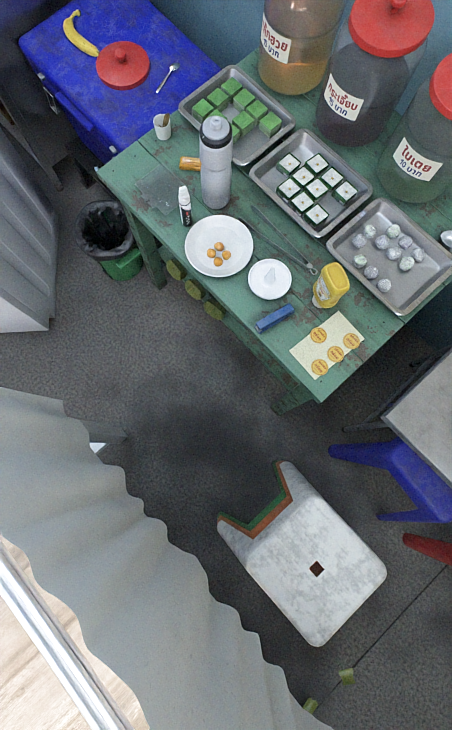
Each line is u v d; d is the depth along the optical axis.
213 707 0.524
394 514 1.476
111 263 1.675
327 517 1.022
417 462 1.251
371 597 1.587
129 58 1.275
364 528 1.641
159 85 1.275
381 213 1.049
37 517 0.506
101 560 0.550
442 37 0.941
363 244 1.016
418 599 1.585
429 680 1.529
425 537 1.524
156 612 0.551
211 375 1.782
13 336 1.829
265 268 1.018
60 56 1.308
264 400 1.756
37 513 0.511
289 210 1.023
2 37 1.327
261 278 1.013
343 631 1.563
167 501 1.671
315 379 0.965
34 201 1.685
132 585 0.580
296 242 1.043
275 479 1.685
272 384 1.771
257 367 1.788
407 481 1.247
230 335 1.820
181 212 0.996
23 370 1.795
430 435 0.994
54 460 0.695
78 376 1.787
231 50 1.484
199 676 0.555
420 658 1.543
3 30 1.315
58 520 0.544
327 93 0.999
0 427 0.614
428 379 1.024
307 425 1.732
